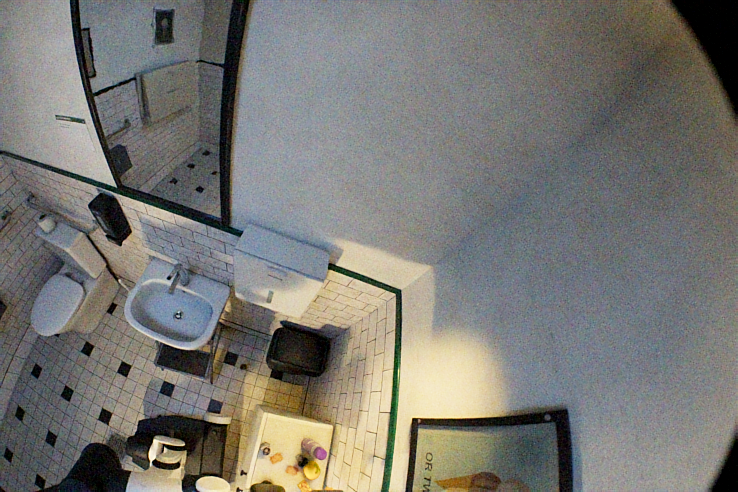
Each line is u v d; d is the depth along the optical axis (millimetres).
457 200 467
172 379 1359
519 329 327
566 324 240
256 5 211
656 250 113
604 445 114
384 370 731
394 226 583
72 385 983
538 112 250
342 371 1081
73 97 308
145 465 879
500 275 411
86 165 524
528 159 329
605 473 92
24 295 829
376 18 216
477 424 317
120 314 1411
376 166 450
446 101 301
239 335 1734
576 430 161
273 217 640
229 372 1554
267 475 691
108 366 1188
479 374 378
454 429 366
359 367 922
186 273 1015
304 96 348
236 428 1355
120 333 1345
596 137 205
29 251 826
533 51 174
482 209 466
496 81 242
